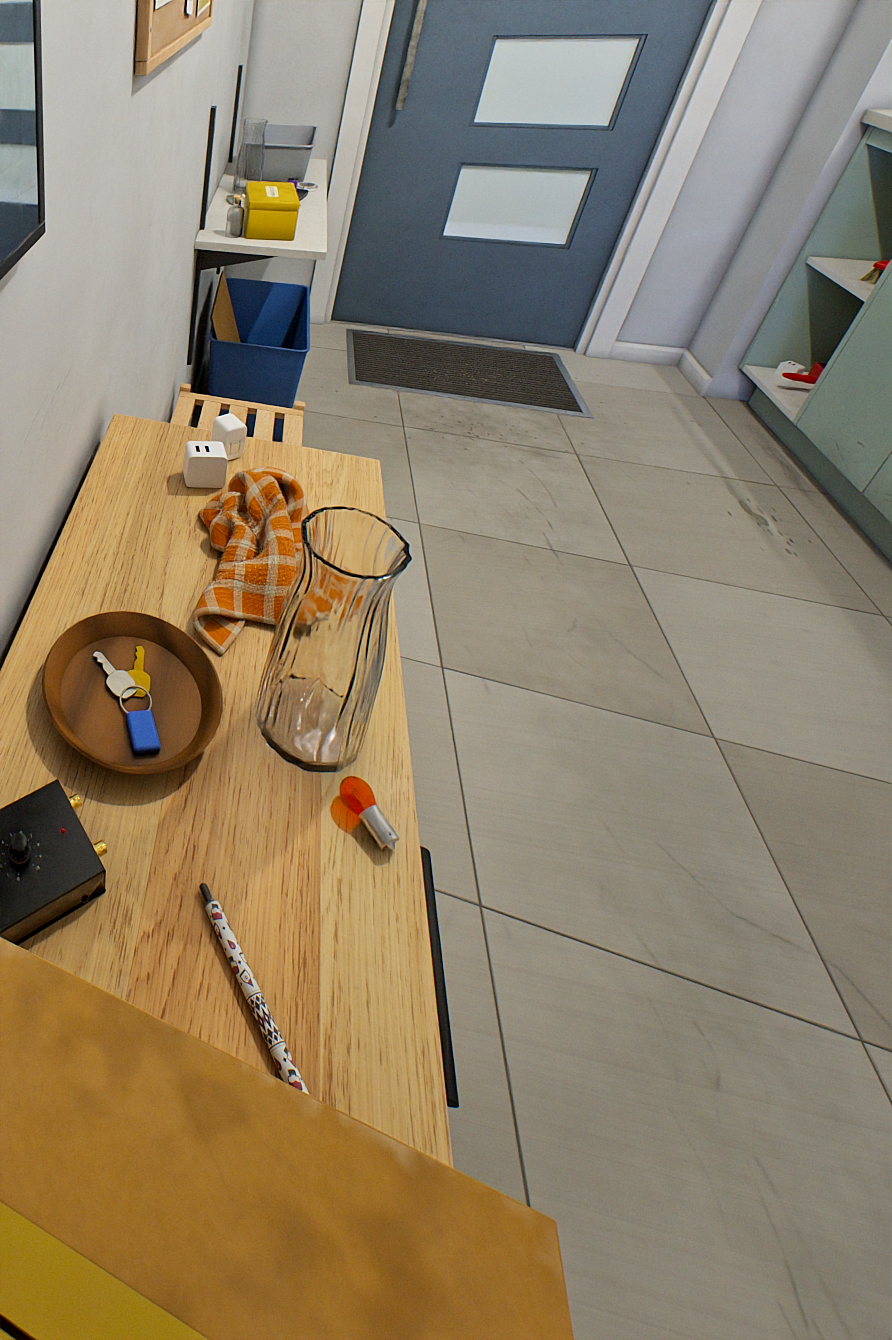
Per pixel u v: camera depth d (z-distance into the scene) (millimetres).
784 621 1533
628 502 1870
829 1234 819
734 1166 867
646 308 2387
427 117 2378
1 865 463
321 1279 247
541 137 2289
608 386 2342
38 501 721
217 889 470
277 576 657
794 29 1946
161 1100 287
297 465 847
